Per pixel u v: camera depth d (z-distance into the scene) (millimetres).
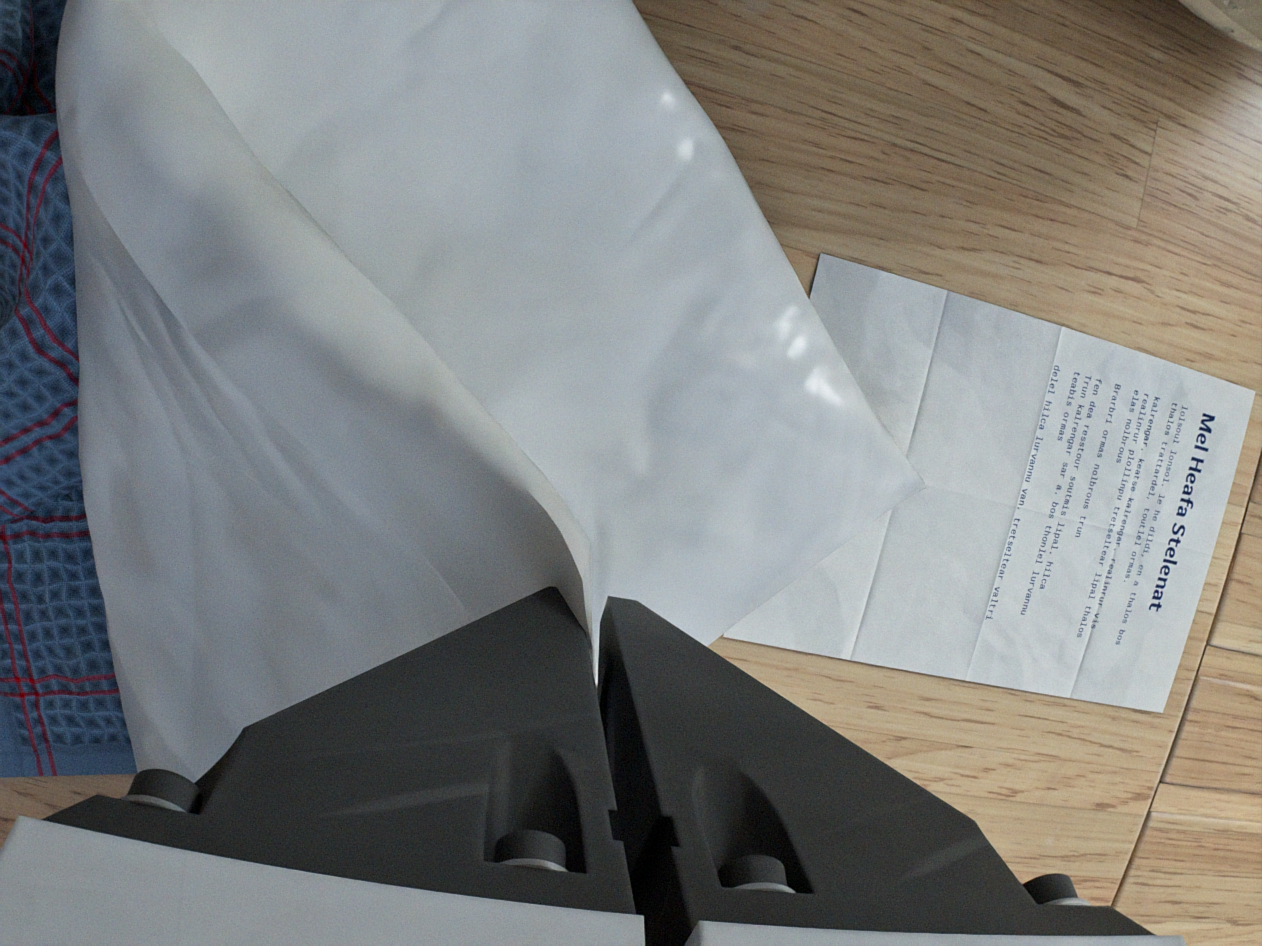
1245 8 223
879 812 83
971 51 285
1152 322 305
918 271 292
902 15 281
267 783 67
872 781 88
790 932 62
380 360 129
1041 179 293
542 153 226
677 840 73
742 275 245
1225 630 325
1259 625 327
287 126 208
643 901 79
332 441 141
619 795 94
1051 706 320
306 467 153
